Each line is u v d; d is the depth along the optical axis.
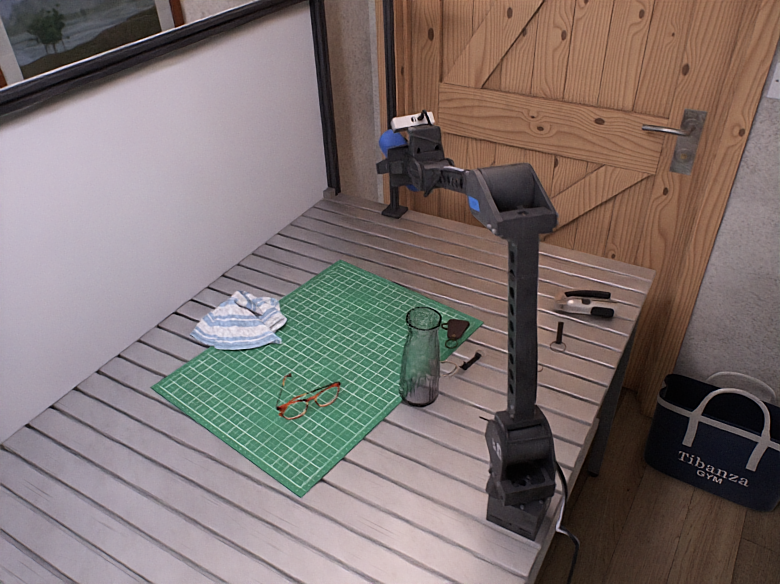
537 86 1.977
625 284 1.575
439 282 1.616
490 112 2.089
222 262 1.672
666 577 1.799
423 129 1.309
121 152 1.306
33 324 1.239
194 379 1.367
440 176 1.273
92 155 1.250
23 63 1.180
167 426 1.267
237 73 1.530
